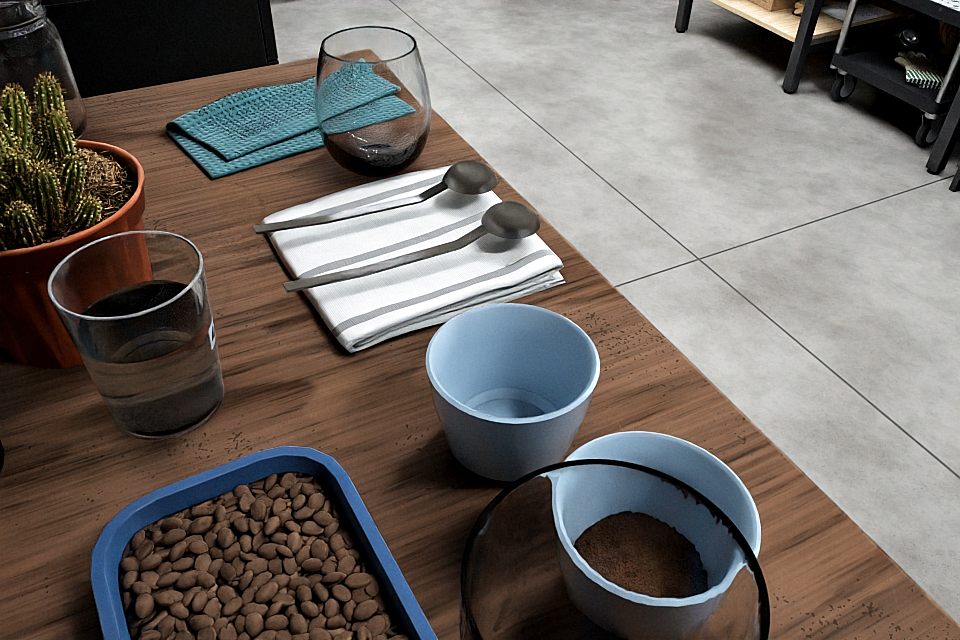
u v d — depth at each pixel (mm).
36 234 423
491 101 2774
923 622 363
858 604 369
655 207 2284
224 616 344
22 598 363
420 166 660
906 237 2196
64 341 460
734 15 3449
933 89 2566
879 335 1885
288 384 468
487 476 407
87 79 1178
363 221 585
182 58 1222
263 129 690
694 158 2502
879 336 1883
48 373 471
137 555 365
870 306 1966
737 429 449
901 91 2535
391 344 496
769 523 402
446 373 425
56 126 425
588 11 3448
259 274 547
